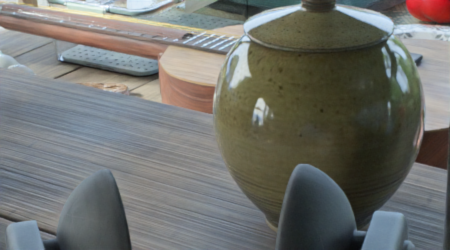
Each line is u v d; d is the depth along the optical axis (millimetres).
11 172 740
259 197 619
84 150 764
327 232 238
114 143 772
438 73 1518
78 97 852
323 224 238
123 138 778
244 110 594
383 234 236
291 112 579
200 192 698
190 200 689
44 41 2034
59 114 824
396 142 590
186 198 692
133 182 716
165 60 1618
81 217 243
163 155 750
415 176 701
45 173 736
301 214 237
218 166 730
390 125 584
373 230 238
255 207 676
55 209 689
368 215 627
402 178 614
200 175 719
